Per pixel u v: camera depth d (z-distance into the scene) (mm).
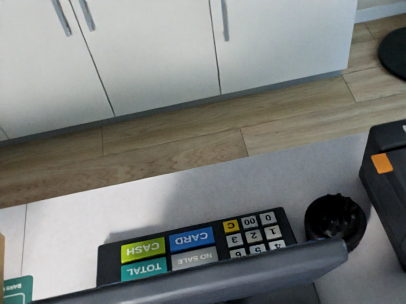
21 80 1906
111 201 863
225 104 2260
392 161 676
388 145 698
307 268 408
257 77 2114
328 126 2100
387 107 2125
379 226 768
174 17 1800
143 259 741
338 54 2090
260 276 406
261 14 1856
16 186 2107
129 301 405
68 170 2127
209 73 2047
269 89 2275
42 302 411
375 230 764
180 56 1949
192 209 832
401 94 2163
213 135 2150
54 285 774
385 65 2263
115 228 827
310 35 1980
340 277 724
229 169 875
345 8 1903
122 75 1975
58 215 859
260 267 407
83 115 2113
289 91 2262
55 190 2066
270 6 1835
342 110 2147
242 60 2022
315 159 865
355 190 815
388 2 2451
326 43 2028
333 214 752
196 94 2131
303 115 2157
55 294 764
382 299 695
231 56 1995
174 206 840
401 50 2297
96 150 2181
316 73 2157
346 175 836
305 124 2123
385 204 727
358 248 749
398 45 2323
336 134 2066
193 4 1770
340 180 831
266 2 1818
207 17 1825
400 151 683
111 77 1973
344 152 867
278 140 2085
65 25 1702
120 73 1965
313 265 407
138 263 730
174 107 2260
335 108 2160
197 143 2132
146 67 1963
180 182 871
